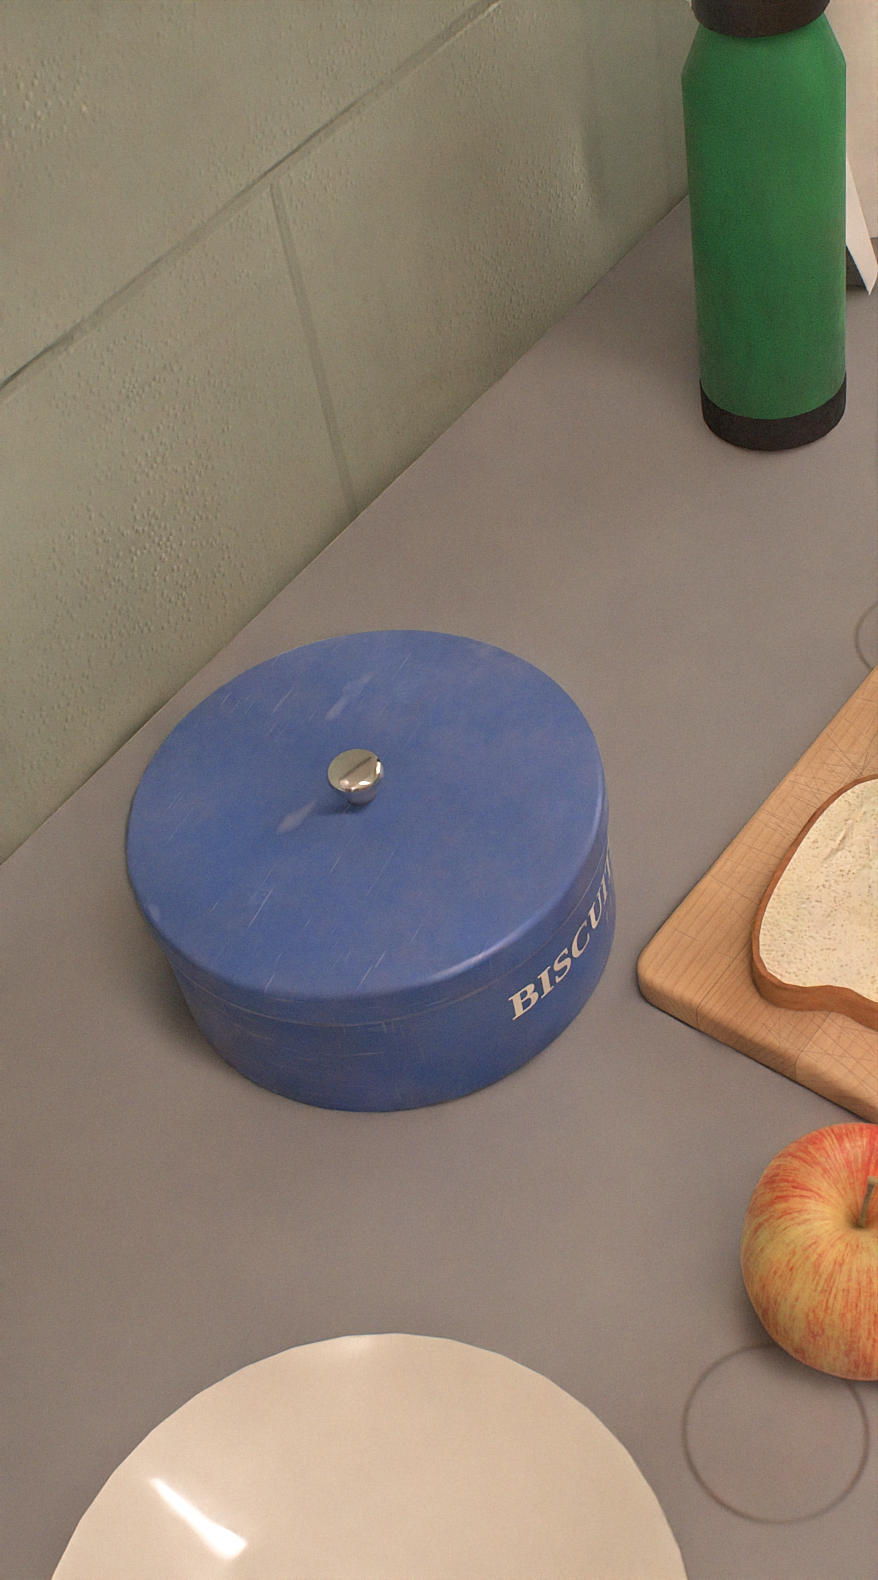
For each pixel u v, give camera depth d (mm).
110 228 799
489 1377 628
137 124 790
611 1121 706
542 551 917
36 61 736
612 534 918
